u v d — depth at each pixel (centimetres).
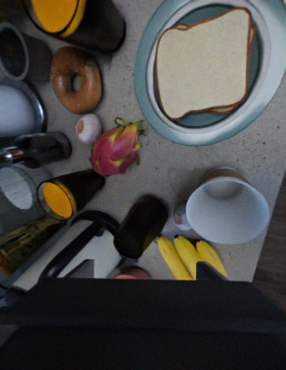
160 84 24.3
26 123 36.8
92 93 29.0
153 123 28.6
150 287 6.8
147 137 31.6
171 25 22.8
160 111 27.6
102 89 31.2
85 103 30.0
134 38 26.2
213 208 28.2
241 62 20.1
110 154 27.1
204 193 29.9
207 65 21.4
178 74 23.0
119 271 50.9
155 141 31.4
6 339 5.1
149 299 6.0
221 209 28.0
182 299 6.1
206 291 6.6
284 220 113.5
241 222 23.6
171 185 33.7
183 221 30.5
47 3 18.7
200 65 21.7
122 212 41.2
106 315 5.3
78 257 33.6
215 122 25.5
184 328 5.0
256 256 33.0
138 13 24.8
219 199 30.5
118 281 7.2
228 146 27.3
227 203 28.9
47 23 19.5
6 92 33.2
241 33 19.2
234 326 5.1
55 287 6.7
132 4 24.7
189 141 27.7
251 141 25.9
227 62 20.6
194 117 27.0
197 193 26.4
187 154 30.2
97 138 32.0
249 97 22.8
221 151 28.0
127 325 5.1
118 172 30.3
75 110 31.4
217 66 21.1
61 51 27.7
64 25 19.0
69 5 18.0
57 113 36.8
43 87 35.6
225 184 29.4
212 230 24.0
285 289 132.8
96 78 28.5
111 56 28.4
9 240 36.8
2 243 35.6
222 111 23.8
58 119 37.3
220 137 25.8
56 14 18.8
